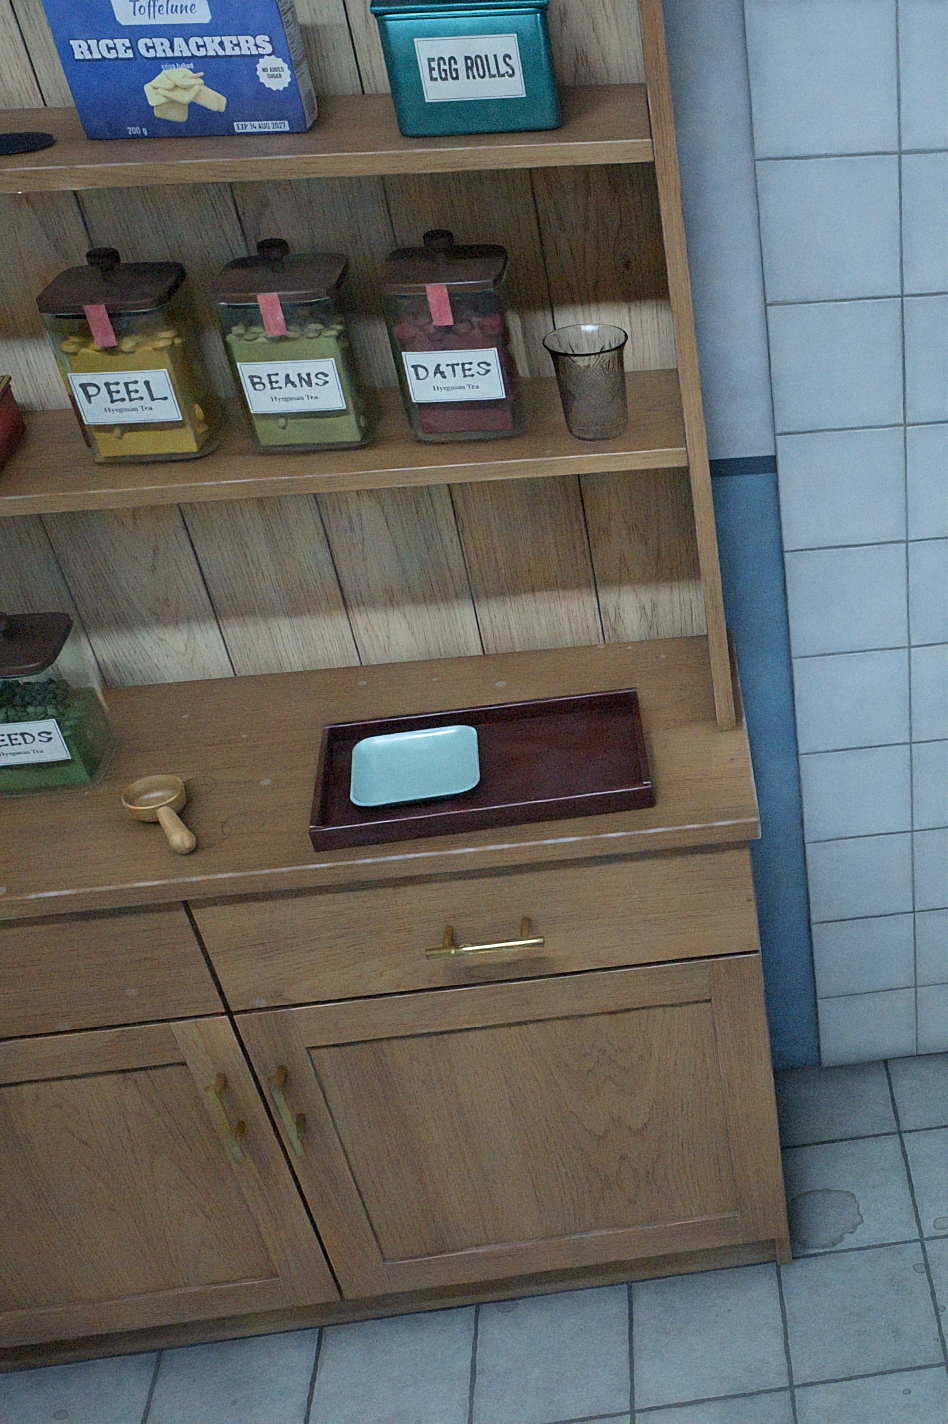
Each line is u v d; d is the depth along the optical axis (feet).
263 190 5.071
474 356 4.973
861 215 5.470
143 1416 6.499
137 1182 6.029
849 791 6.994
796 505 6.101
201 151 4.425
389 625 6.086
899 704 6.755
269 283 4.816
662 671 6.132
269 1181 6.112
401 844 5.275
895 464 6.067
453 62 4.424
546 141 4.505
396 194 5.146
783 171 5.336
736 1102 6.294
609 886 5.512
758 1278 7.034
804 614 6.403
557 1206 6.528
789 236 5.472
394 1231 6.450
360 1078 5.900
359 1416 6.499
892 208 5.474
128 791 5.375
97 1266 6.274
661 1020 5.984
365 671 6.134
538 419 5.298
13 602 5.769
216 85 4.471
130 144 4.483
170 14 4.349
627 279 5.440
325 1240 6.373
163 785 5.451
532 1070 6.028
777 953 7.545
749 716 6.689
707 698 5.980
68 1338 6.468
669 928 5.677
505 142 4.497
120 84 4.440
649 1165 6.472
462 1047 5.893
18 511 4.869
